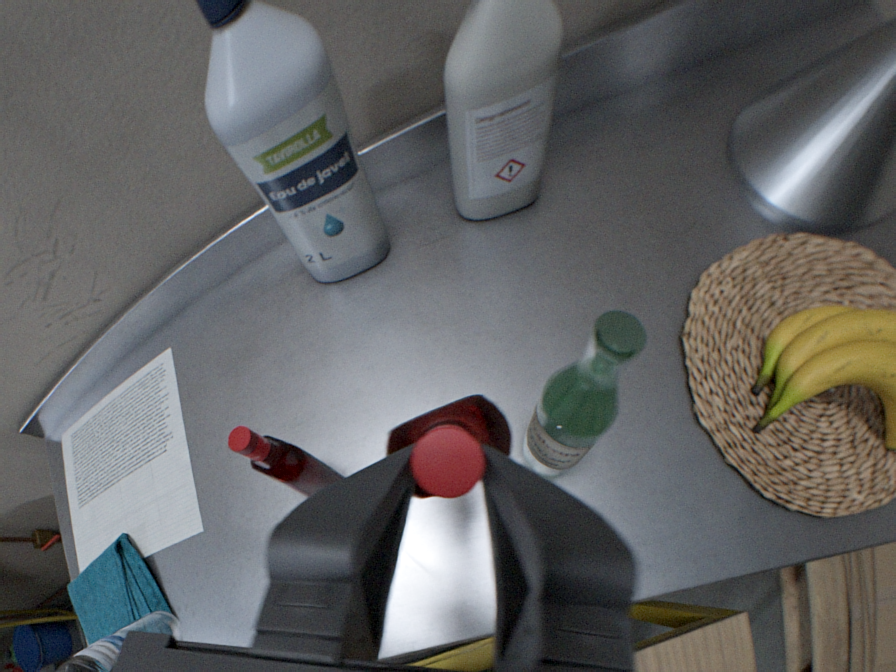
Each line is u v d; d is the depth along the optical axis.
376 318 0.323
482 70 0.102
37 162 0.160
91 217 0.235
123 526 0.535
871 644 0.462
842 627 0.516
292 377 0.380
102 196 0.216
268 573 0.081
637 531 0.275
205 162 0.212
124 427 0.496
